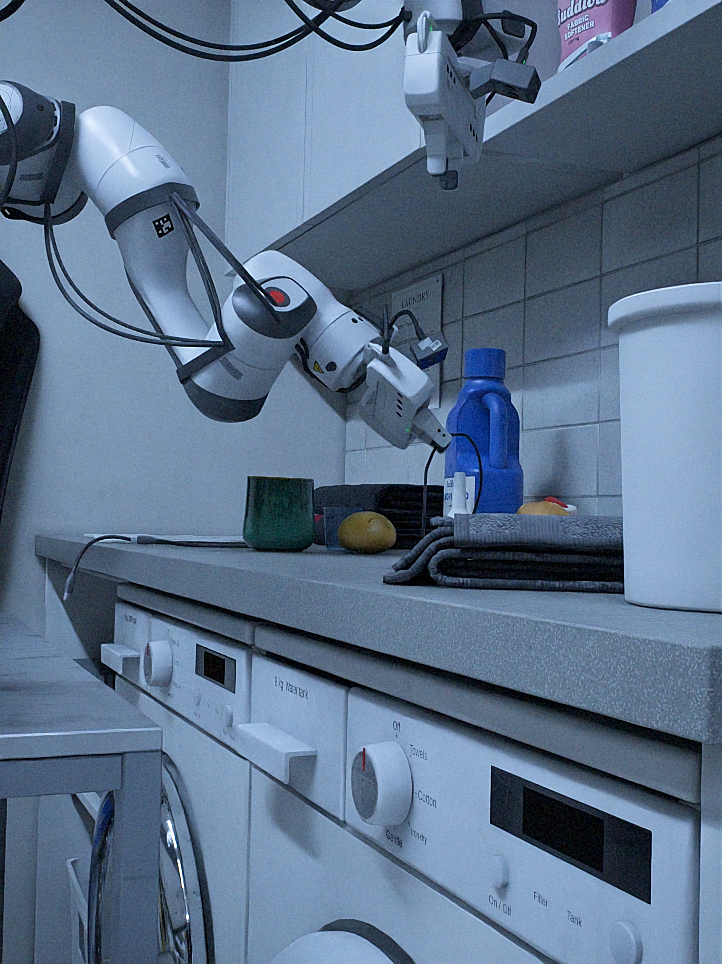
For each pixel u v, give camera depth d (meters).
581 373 1.641
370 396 1.358
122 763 0.778
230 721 1.065
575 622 0.525
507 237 1.847
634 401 0.638
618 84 1.241
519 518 0.774
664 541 0.616
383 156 1.578
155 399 2.290
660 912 0.492
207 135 2.343
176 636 1.267
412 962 0.735
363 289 2.383
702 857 0.466
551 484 1.703
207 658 1.147
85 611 2.197
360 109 1.659
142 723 0.800
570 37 1.428
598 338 1.605
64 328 2.223
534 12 1.522
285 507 1.452
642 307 0.621
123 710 0.851
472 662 0.606
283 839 0.940
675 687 0.454
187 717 1.216
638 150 1.458
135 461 2.272
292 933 0.914
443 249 2.015
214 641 1.131
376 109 1.605
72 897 2.012
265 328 1.276
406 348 2.168
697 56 1.162
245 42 2.199
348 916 0.812
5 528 2.173
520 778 0.599
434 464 2.057
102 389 2.249
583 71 1.241
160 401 2.294
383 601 0.712
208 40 2.347
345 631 0.767
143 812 0.781
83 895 2.082
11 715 0.819
